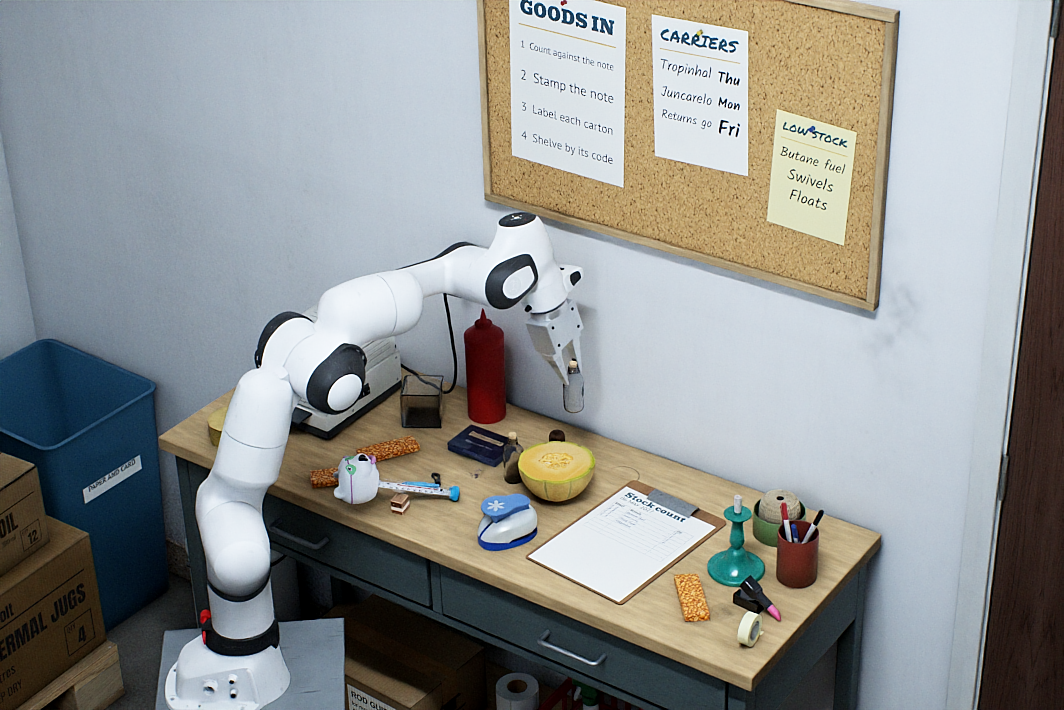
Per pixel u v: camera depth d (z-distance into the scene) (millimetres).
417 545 3589
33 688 4348
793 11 3208
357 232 4062
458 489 3684
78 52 4339
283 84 4003
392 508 3663
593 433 3887
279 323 3308
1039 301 3192
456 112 3758
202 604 4118
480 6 3582
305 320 3322
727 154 3406
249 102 4085
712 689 3321
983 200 3171
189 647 3515
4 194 4694
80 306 4742
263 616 3433
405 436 3868
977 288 3248
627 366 3781
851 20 3152
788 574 3426
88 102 4393
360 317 3264
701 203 3486
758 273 3471
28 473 4226
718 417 3701
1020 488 3371
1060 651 3470
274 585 4449
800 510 3547
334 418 3879
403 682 4046
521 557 3537
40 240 4723
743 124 3360
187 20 4089
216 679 3467
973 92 3098
